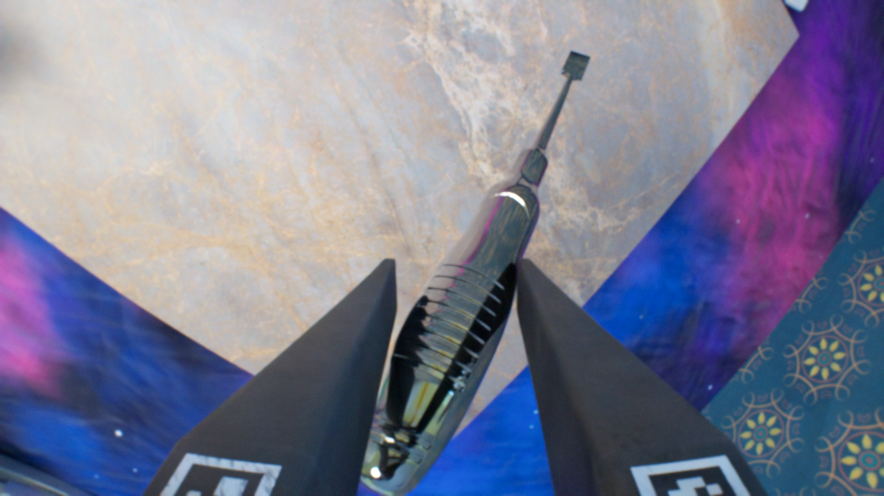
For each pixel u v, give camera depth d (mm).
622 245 480
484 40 377
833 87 481
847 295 534
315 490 64
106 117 326
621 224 471
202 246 383
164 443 444
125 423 426
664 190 469
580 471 72
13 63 289
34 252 345
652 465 60
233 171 368
